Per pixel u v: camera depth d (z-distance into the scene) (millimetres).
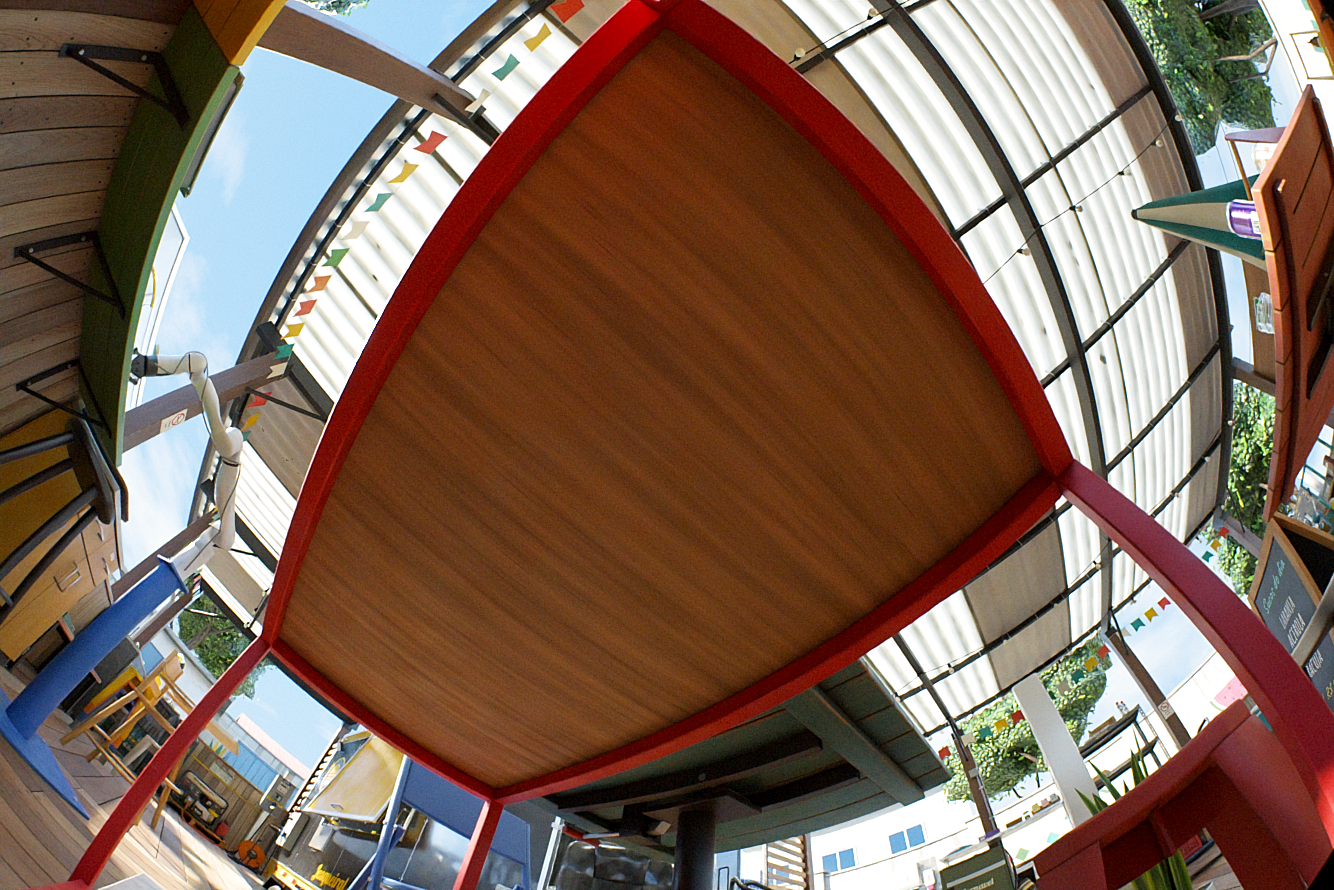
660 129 231
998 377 250
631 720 432
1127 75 1190
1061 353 2155
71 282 464
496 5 1654
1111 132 1443
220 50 386
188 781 2090
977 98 1618
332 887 1592
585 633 384
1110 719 2095
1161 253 1685
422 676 455
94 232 534
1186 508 2423
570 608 374
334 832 2254
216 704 350
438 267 254
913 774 540
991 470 283
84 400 784
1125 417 2218
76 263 526
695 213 248
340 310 2484
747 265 256
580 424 308
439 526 358
